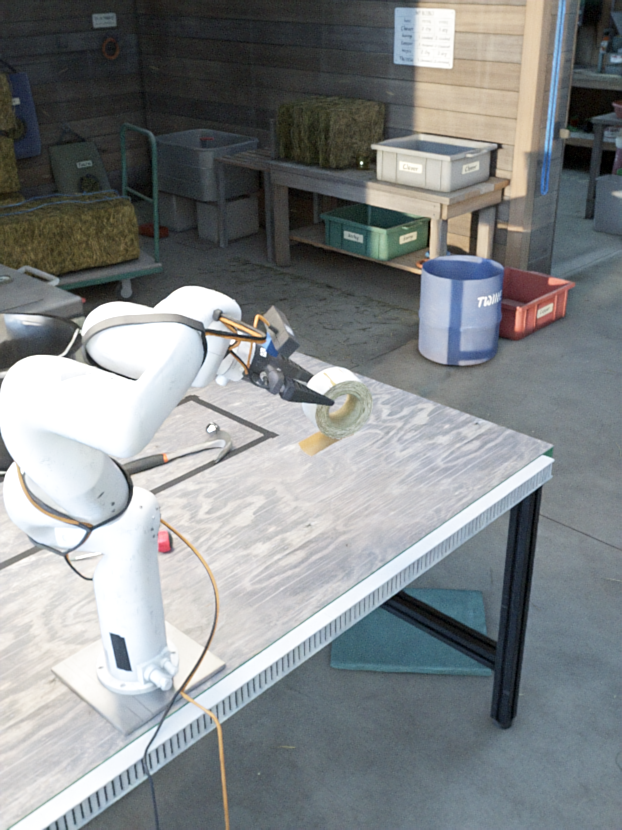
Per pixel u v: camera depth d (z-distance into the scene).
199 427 2.129
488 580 2.933
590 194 6.705
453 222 5.465
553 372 4.355
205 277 5.699
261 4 5.982
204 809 2.166
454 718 2.410
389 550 1.683
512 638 2.233
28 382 1.009
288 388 1.442
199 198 6.221
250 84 6.299
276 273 5.749
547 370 4.376
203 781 2.239
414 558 1.665
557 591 2.878
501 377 4.313
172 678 1.381
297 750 2.322
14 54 6.337
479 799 2.180
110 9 6.772
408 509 1.805
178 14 6.585
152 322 1.072
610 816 2.132
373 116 5.391
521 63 4.817
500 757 2.292
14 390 1.012
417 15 5.162
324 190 5.334
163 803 2.183
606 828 2.104
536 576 2.948
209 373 1.349
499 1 4.787
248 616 1.522
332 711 2.439
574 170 8.254
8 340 2.065
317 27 5.714
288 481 1.907
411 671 2.562
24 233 4.848
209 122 6.732
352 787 2.217
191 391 2.304
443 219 4.840
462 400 4.100
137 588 1.291
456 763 2.277
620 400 4.077
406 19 5.222
